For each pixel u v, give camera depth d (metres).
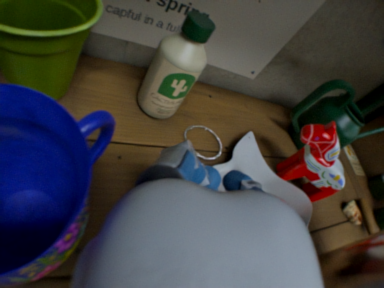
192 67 0.225
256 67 0.378
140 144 0.266
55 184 0.179
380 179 0.551
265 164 0.345
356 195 0.473
